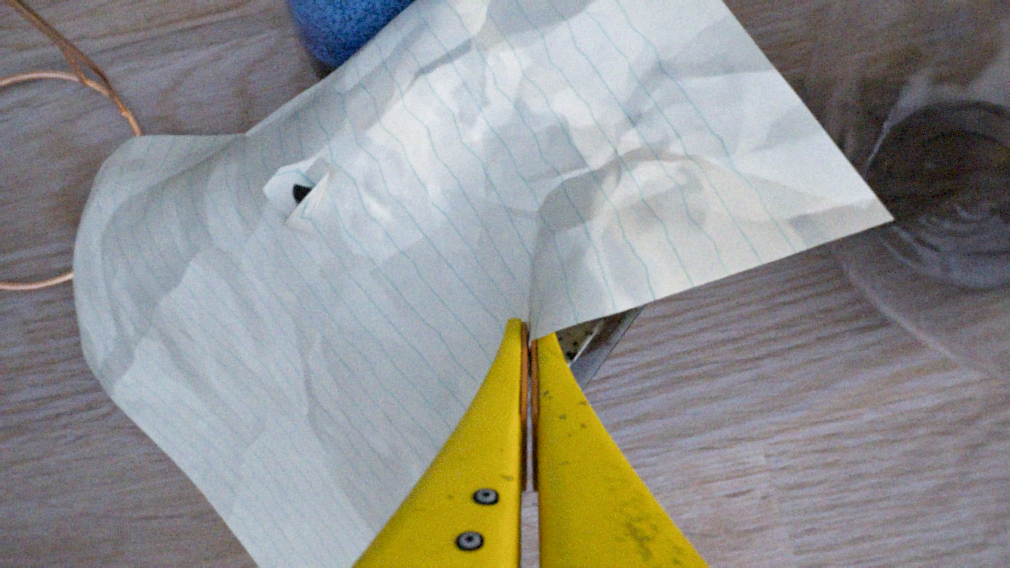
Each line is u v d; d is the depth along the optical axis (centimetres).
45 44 35.4
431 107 22.0
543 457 13.1
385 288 21.8
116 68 35.1
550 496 12.1
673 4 22.0
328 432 25.4
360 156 22.1
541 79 21.8
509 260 19.7
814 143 19.3
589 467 12.6
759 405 31.5
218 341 27.2
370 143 22.1
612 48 21.8
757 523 30.6
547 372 15.8
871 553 30.3
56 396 32.2
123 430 31.9
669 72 21.1
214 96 34.7
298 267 23.2
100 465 31.7
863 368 31.6
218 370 28.0
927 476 30.8
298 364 24.9
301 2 26.5
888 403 31.3
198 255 26.2
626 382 31.8
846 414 31.3
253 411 28.1
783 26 34.6
